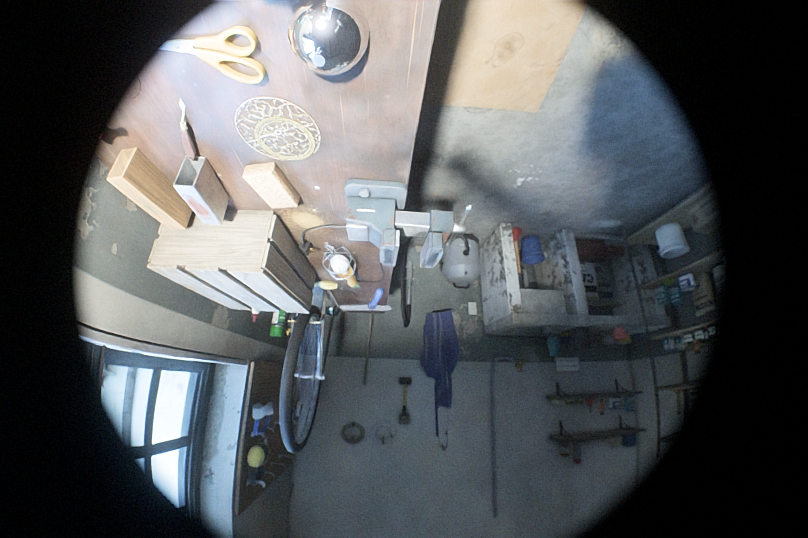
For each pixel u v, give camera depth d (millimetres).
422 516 1990
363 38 284
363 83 358
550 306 2163
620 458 2222
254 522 1279
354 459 2108
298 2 253
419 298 2621
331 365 2351
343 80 354
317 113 405
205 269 600
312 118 412
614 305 2707
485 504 2049
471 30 990
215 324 1003
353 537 1895
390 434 2198
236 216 650
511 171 1762
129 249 592
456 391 2357
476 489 2089
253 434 1244
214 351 1001
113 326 547
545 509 2048
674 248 1902
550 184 1856
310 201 623
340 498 1995
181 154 477
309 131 436
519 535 1962
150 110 377
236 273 611
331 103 388
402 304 2339
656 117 1245
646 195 1869
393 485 2061
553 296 2200
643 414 2291
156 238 684
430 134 1515
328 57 281
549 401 2379
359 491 2026
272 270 652
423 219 582
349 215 553
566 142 1500
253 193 597
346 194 569
